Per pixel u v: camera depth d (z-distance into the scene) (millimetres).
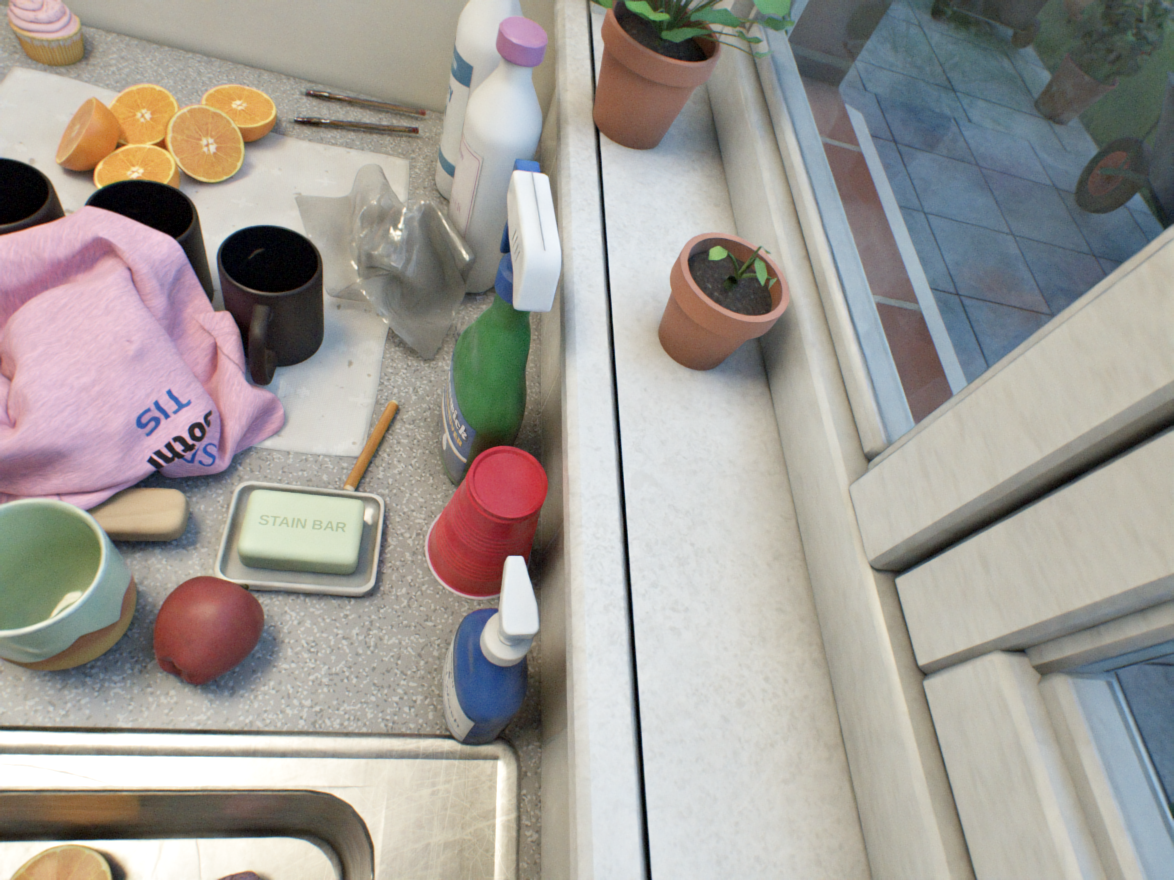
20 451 453
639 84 571
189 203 576
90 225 516
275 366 612
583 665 377
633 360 499
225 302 580
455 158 751
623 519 436
